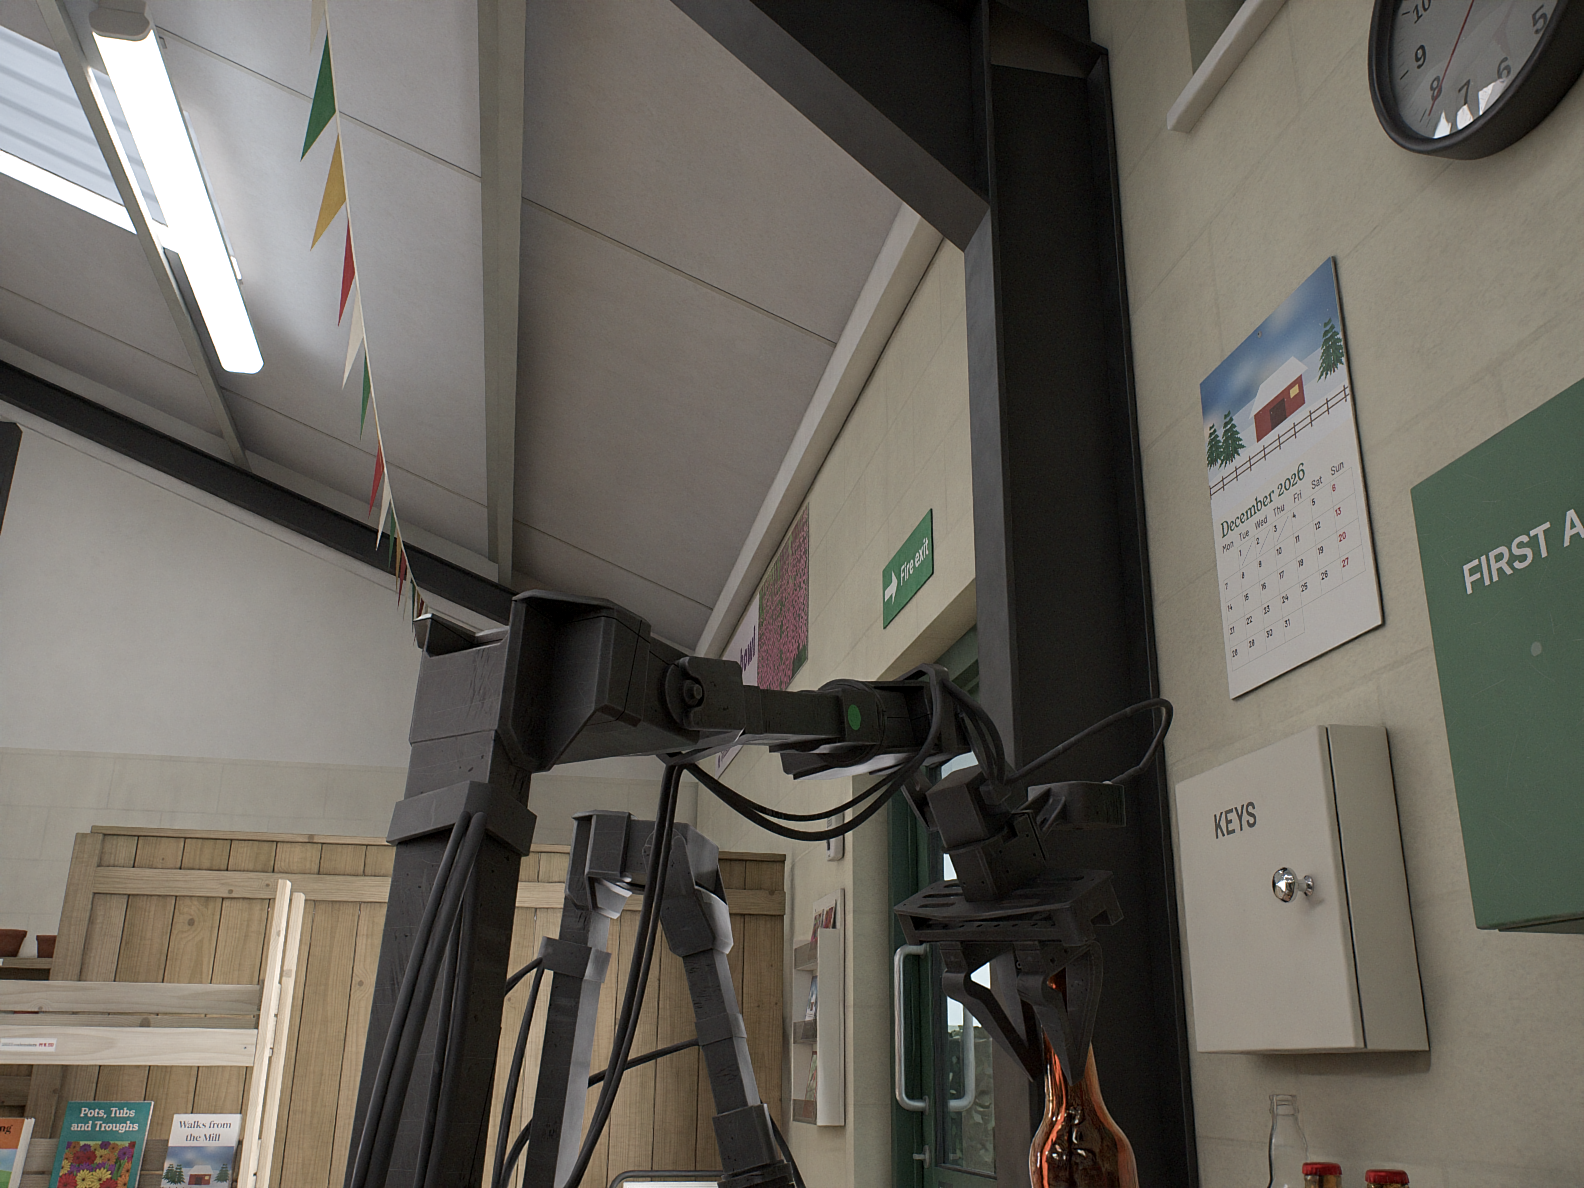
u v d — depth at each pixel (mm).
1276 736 1533
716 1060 835
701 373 4305
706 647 5974
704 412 4523
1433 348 1312
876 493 3457
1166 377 1877
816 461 4129
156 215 4956
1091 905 732
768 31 2076
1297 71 1598
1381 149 1421
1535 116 1181
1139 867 1797
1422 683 1290
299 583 6421
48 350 6398
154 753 6049
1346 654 1414
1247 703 1600
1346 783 1308
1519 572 1001
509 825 455
